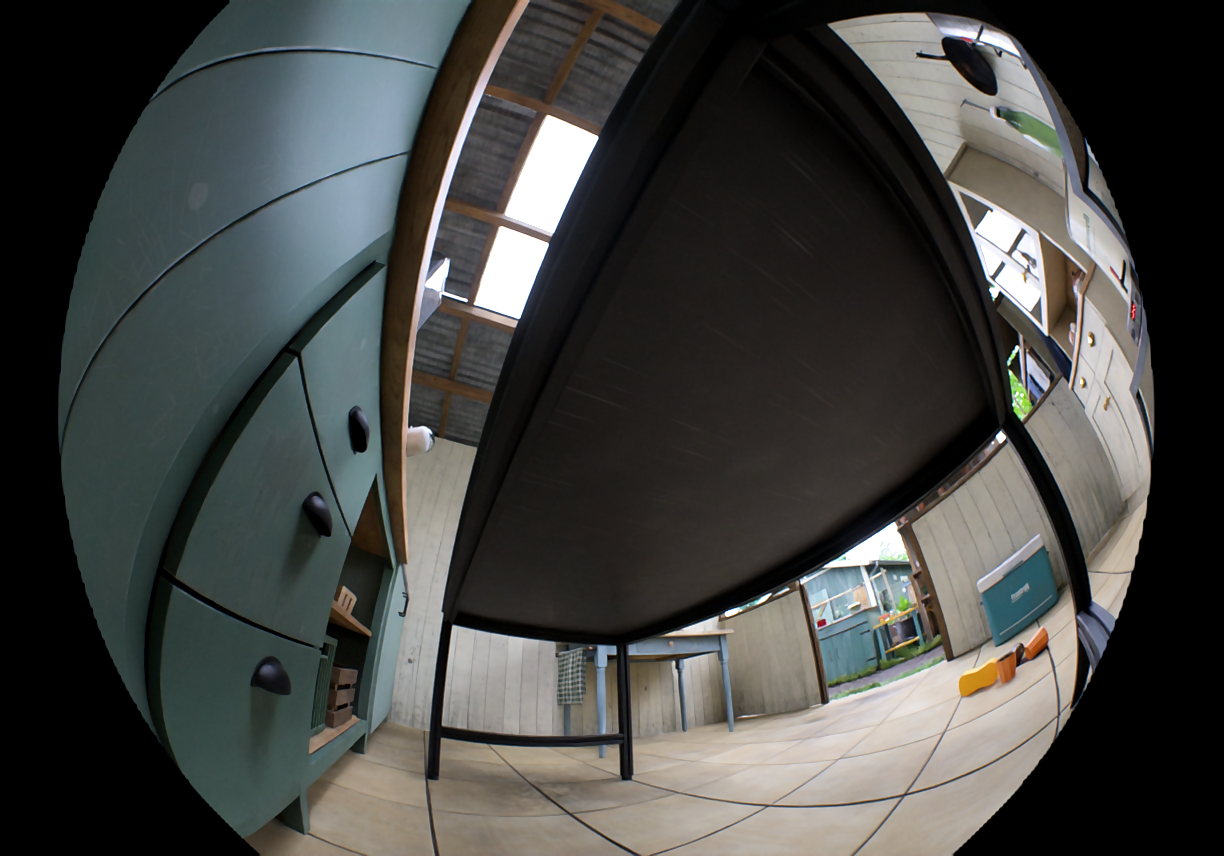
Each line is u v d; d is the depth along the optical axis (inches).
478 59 9.10
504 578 29.04
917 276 9.02
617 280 8.32
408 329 19.07
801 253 9.12
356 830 6.91
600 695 61.46
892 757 15.15
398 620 57.78
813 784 18.28
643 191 6.74
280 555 9.22
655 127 5.65
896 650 91.22
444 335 85.34
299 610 10.94
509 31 8.74
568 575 27.92
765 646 94.07
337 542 16.74
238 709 3.73
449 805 18.28
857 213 7.86
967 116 18.88
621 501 18.94
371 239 11.18
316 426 11.63
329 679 21.00
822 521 23.09
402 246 15.29
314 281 8.24
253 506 7.15
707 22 3.76
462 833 12.96
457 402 103.97
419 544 86.77
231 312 4.63
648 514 20.13
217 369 4.60
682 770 37.17
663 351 11.94
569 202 8.30
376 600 42.02
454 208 58.12
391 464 29.04
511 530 21.56
